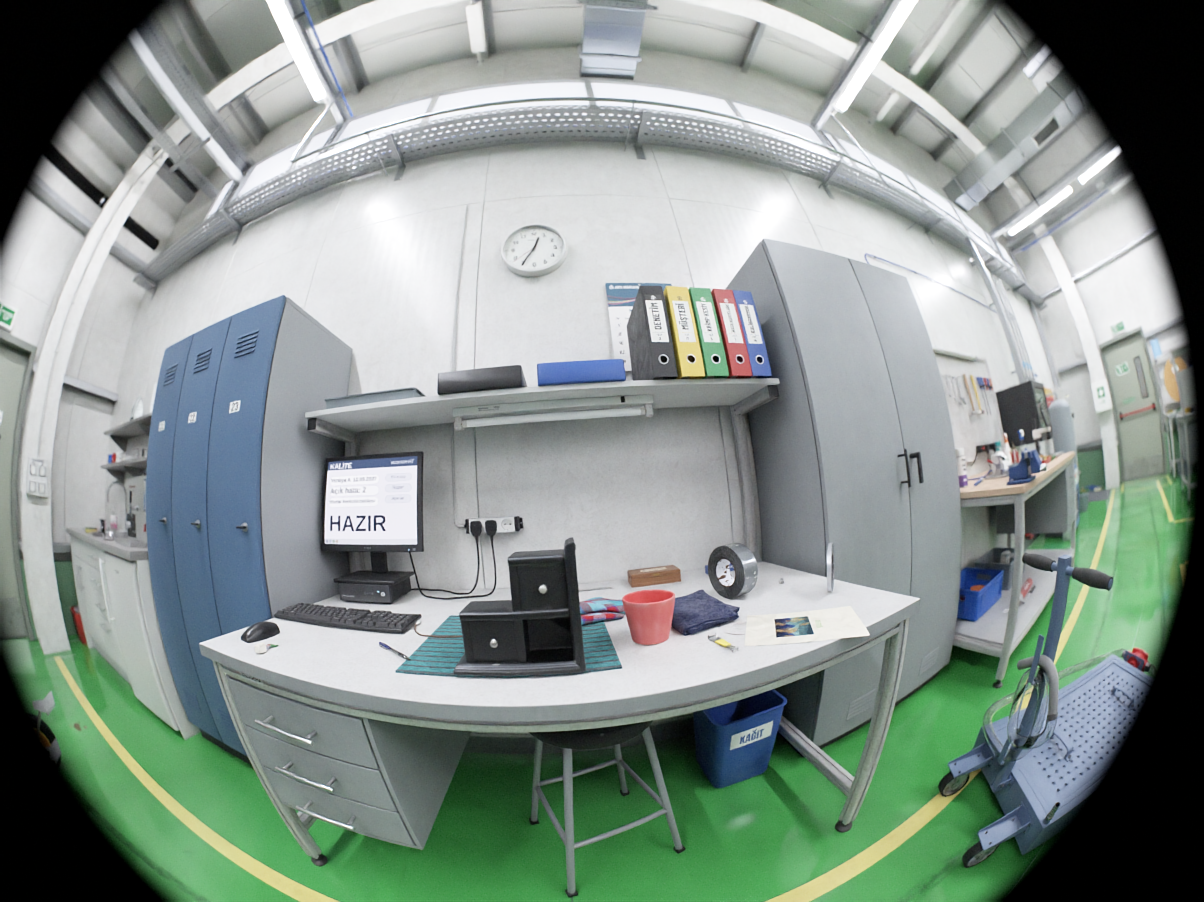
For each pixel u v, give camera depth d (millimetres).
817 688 821
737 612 727
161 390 739
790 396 1046
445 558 1222
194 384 755
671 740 1127
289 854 270
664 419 1344
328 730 407
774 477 1181
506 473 1282
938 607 854
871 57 759
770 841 469
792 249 1029
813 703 821
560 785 902
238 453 737
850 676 807
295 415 934
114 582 511
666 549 1270
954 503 924
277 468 832
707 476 1320
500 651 540
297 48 625
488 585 1217
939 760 419
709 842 538
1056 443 1438
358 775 394
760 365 1018
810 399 943
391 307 1362
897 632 486
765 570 1057
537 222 1463
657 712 454
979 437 1427
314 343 1028
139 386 1203
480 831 638
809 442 964
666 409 1351
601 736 551
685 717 1101
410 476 1108
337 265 1388
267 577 714
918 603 476
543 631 603
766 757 796
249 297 1344
